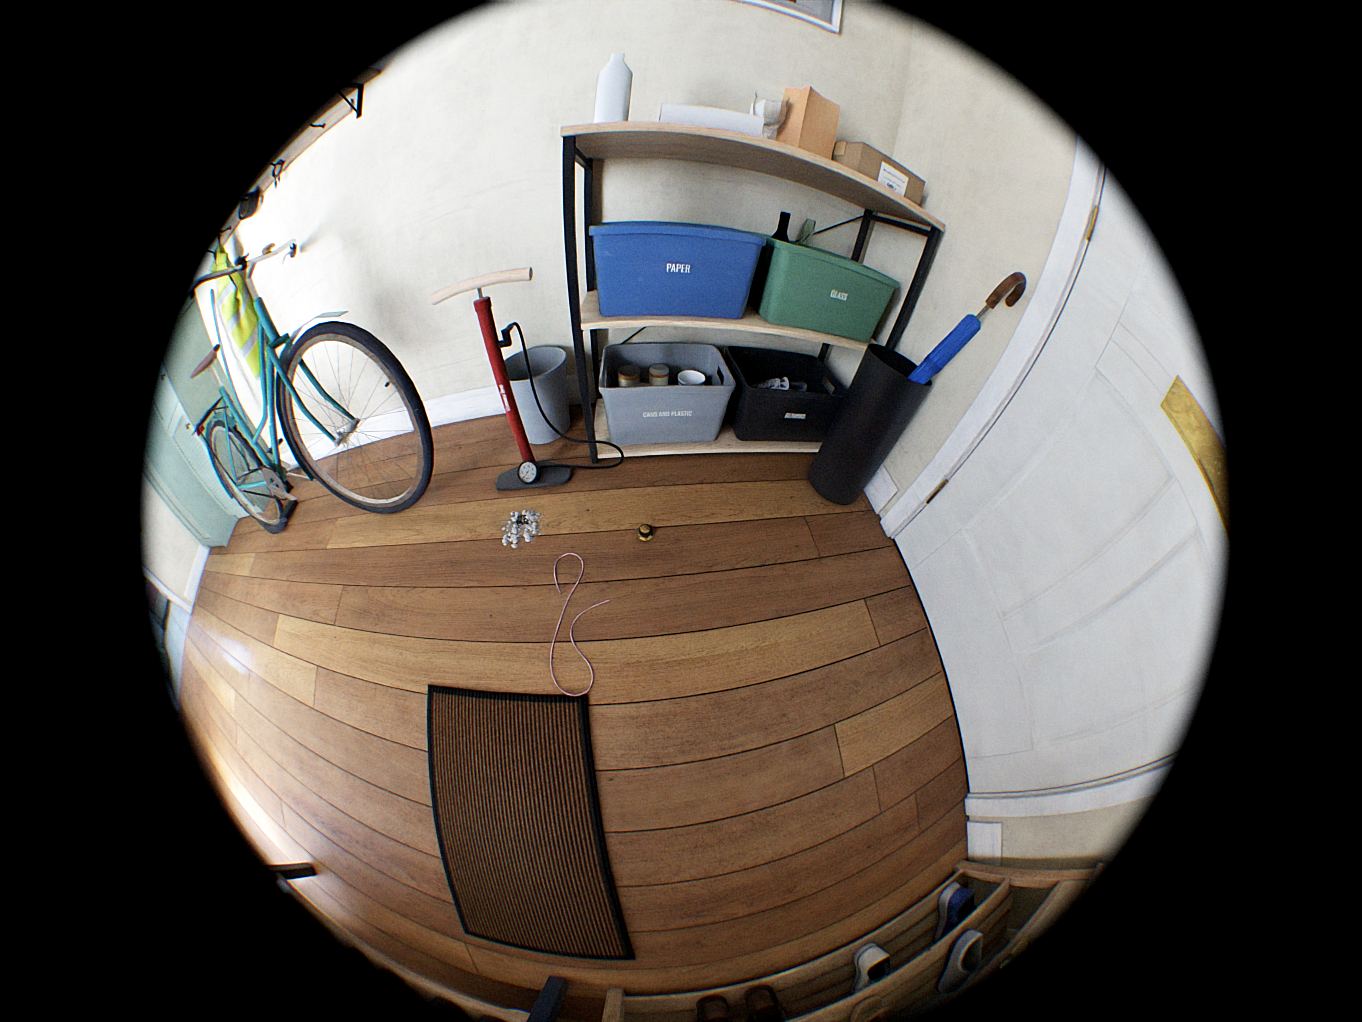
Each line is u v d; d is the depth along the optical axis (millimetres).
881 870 308
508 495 847
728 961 179
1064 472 297
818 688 613
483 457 929
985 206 226
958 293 447
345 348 581
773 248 540
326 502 732
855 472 819
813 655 660
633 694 584
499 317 774
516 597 675
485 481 870
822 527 883
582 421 1065
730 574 771
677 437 961
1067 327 194
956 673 575
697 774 494
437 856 249
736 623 697
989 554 520
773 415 929
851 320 664
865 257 723
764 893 315
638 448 951
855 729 551
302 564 560
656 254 501
